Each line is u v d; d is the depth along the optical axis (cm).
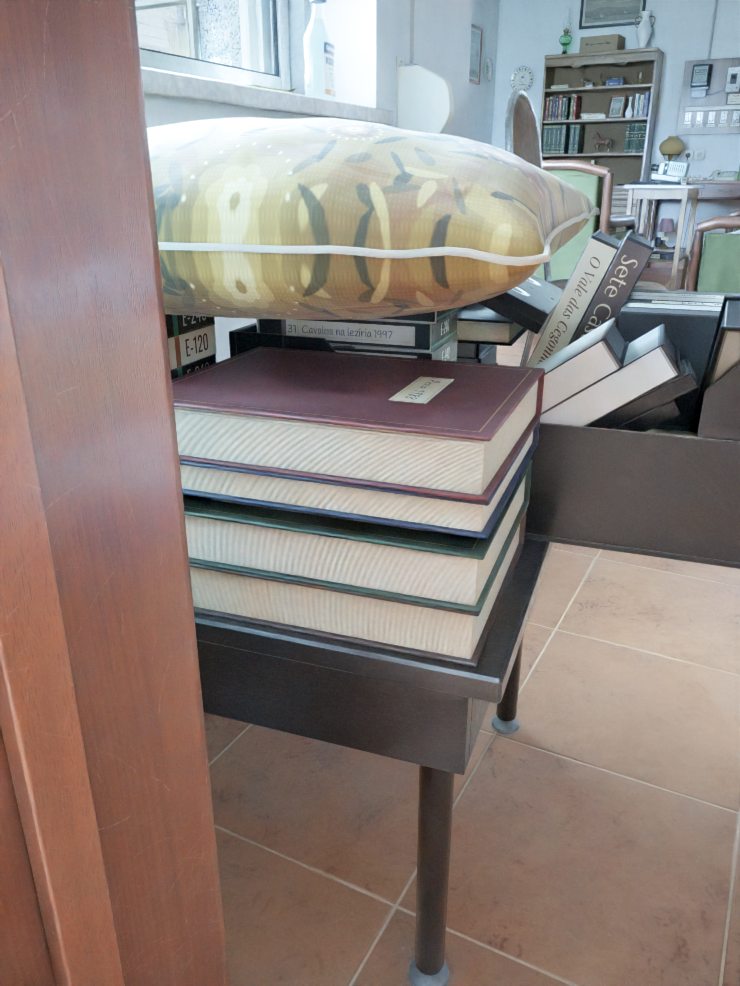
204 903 50.2
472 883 90.7
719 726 116.9
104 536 36.7
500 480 56.7
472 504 53.8
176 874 46.8
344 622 61.2
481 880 91.1
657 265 758.4
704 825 98.8
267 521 60.3
